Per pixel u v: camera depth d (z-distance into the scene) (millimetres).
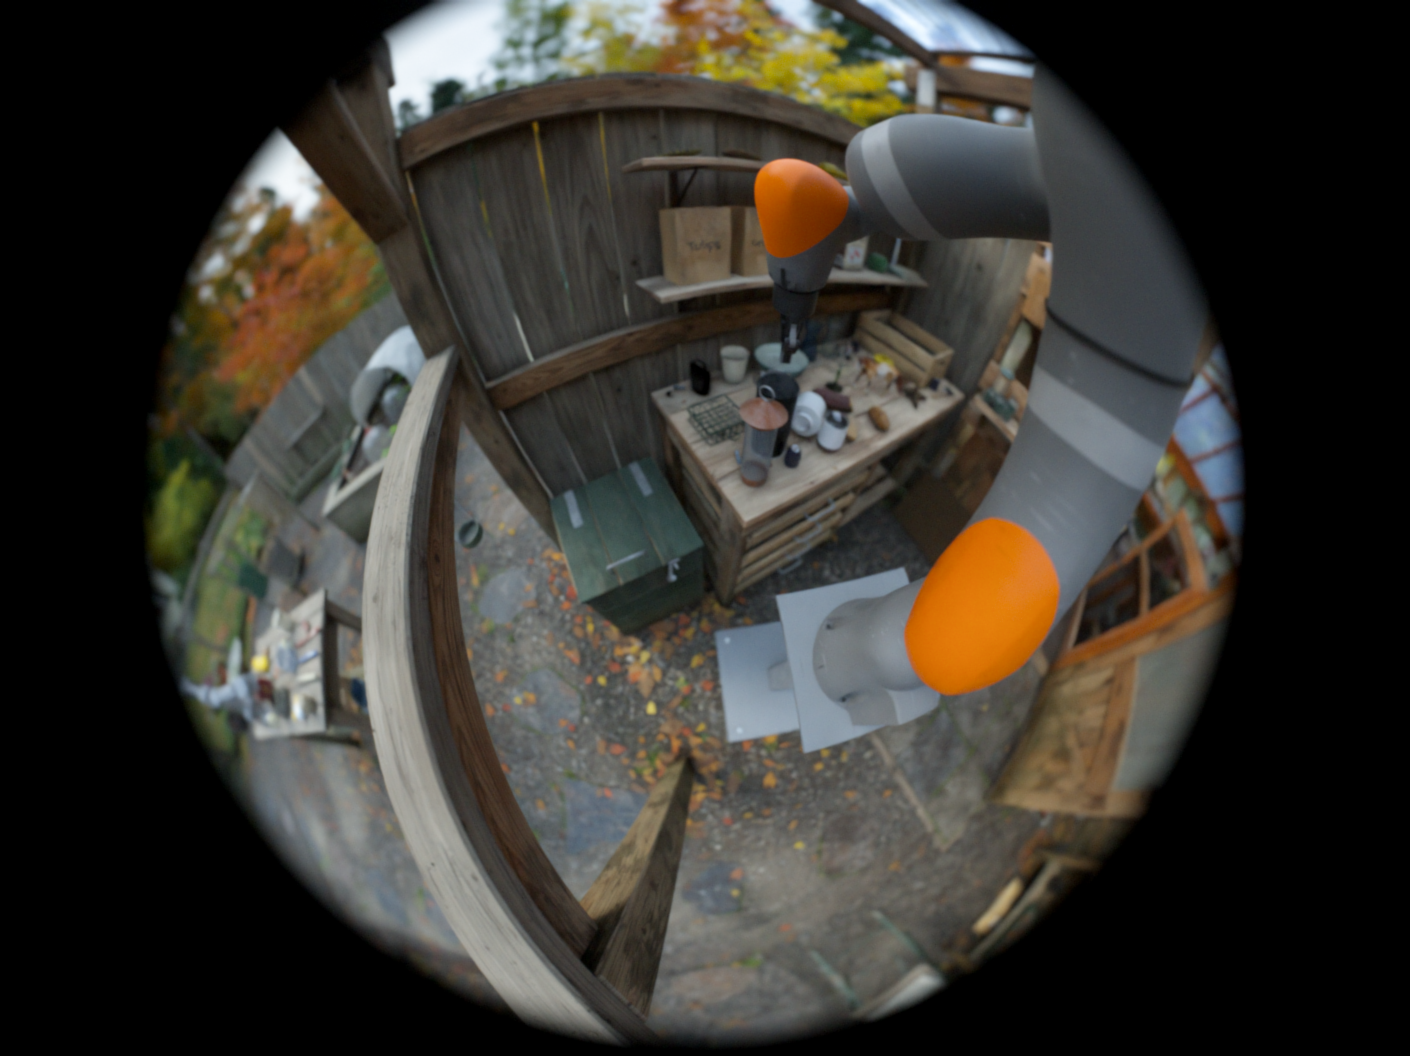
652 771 968
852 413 909
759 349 1032
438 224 336
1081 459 83
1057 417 99
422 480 290
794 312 427
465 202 336
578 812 812
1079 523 89
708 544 1383
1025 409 141
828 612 573
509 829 134
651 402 1074
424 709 140
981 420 913
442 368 442
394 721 121
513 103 182
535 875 102
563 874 567
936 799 660
